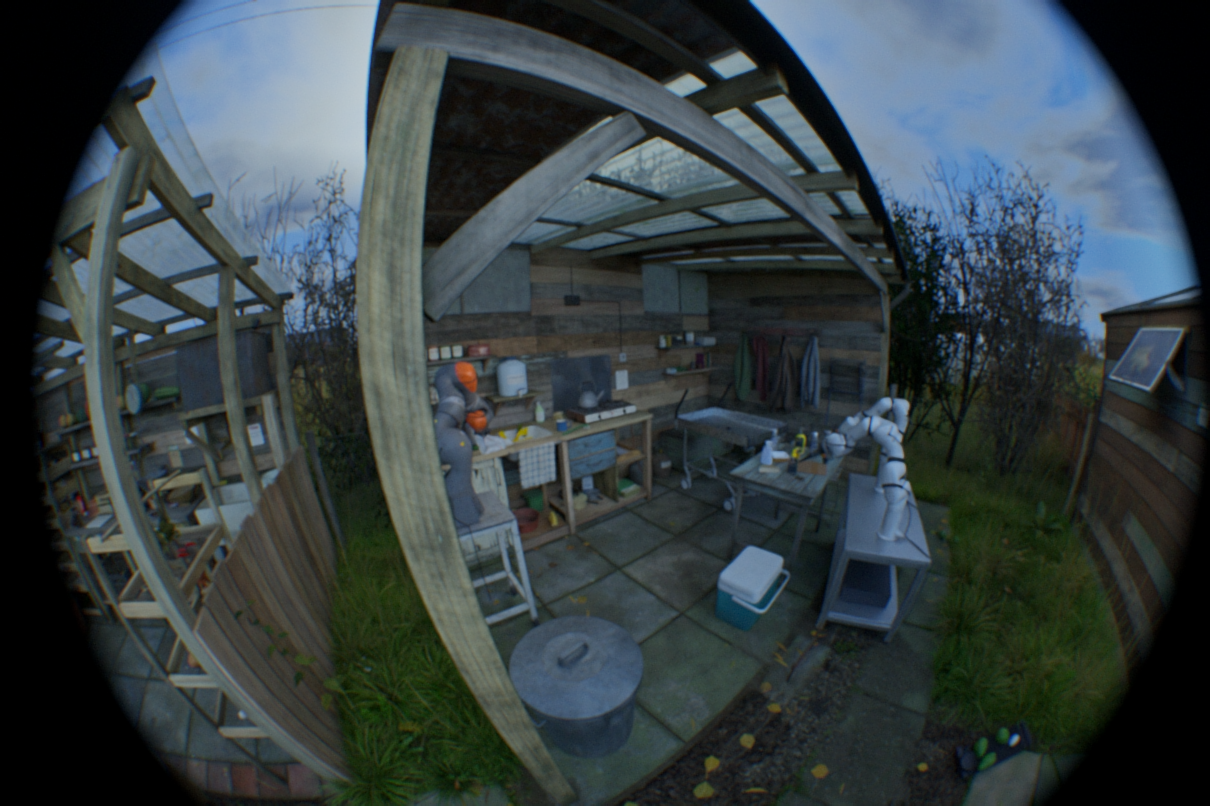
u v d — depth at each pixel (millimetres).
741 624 1514
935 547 1714
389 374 297
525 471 2192
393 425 305
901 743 527
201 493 984
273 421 1281
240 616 430
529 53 320
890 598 1222
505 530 2239
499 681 409
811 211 995
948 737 404
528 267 2709
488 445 2190
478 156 912
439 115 648
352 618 1314
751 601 1452
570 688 773
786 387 3405
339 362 2657
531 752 463
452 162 955
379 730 696
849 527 1431
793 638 1377
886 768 447
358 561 1849
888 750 528
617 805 600
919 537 1182
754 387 3911
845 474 3090
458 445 1368
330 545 1769
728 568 1648
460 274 351
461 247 345
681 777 715
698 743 873
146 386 623
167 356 823
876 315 2626
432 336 2255
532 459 2224
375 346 283
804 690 1026
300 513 1362
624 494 2983
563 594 1911
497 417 2681
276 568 834
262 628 523
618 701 745
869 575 1430
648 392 3752
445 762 661
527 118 743
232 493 1215
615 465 2844
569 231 2162
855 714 792
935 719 539
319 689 664
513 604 1791
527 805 568
